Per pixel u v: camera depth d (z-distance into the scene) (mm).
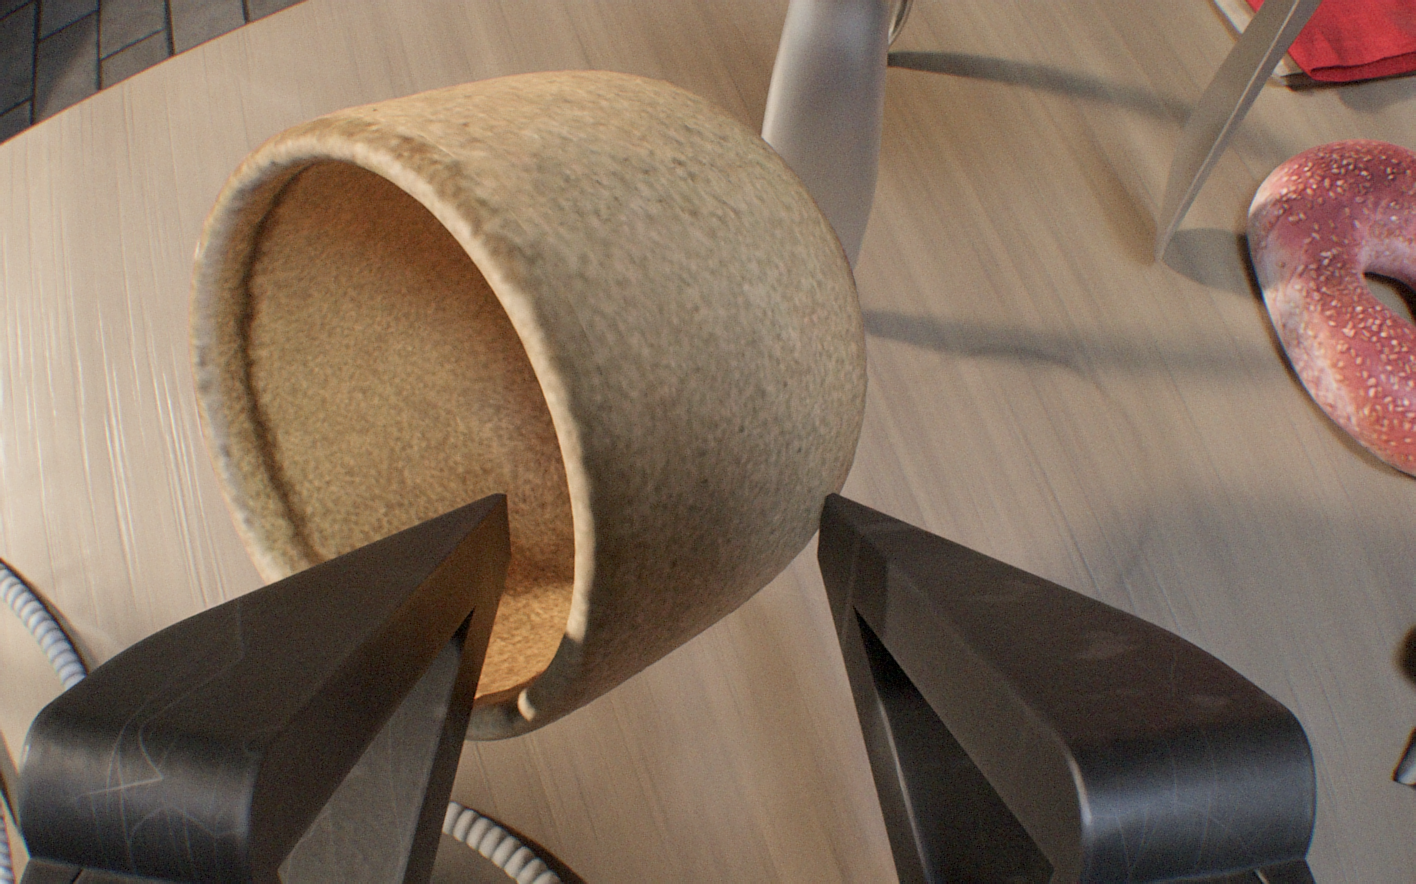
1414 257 243
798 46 193
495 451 183
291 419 159
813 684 236
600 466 106
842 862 224
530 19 296
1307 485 244
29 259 282
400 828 108
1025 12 290
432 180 106
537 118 120
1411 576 235
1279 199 249
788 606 241
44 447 262
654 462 110
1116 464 248
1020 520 245
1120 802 70
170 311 273
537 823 229
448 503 175
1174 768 71
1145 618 236
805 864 224
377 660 95
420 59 293
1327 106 277
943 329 260
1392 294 258
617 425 107
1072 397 253
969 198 271
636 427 108
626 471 108
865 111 199
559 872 226
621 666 122
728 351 118
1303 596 235
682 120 131
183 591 249
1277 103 278
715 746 233
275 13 304
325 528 159
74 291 277
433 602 112
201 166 287
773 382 124
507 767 233
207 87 296
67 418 265
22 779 68
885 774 119
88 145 293
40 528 255
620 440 107
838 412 136
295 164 119
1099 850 70
